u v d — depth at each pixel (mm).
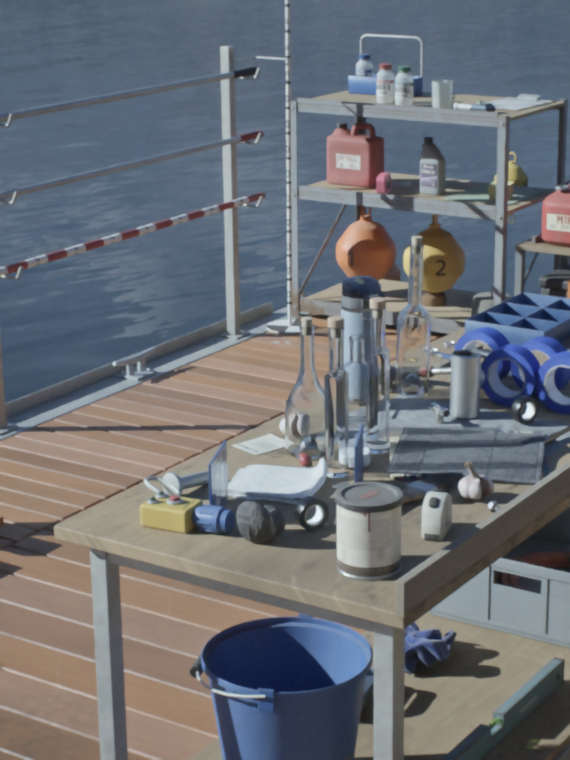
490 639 3585
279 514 2695
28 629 4255
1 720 3801
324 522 2739
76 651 4132
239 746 2878
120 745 2893
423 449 3063
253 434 3200
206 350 6675
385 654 2509
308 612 2574
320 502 2725
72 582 4530
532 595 3552
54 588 4494
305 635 3065
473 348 3506
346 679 3025
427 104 6800
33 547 4767
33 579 4558
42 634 4226
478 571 2611
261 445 3134
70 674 4013
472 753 3065
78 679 3988
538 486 2772
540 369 3292
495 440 3106
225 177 6686
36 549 4752
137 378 6288
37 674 4015
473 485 2833
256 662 3065
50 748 3677
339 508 2538
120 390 6183
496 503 2801
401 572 2568
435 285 6965
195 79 6271
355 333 3280
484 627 3640
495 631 3622
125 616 4320
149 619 4301
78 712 3832
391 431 3179
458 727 3222
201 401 6046
